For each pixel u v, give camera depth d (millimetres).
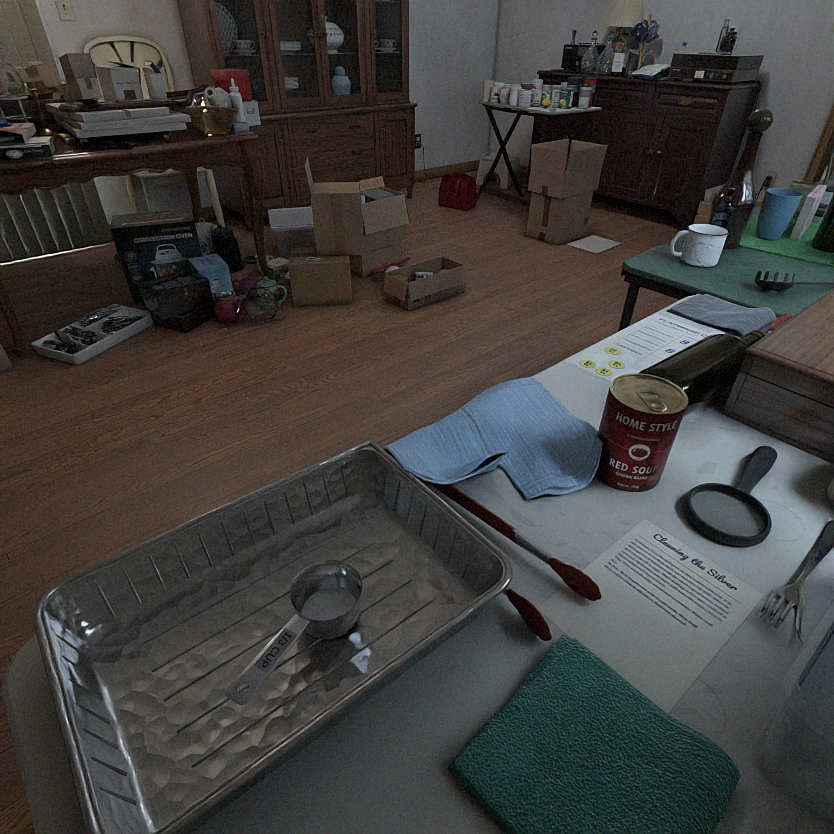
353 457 586
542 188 3446
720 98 3360
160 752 391
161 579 490
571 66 4177
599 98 3932
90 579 452
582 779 371
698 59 3745
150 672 439
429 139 4875
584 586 498
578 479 628
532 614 461
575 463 650
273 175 3650
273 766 370
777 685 438
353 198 2578
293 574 518
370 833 355
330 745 398
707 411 751
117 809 335
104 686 427
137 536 1520
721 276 1241
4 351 2201
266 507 536
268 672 403
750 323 946
